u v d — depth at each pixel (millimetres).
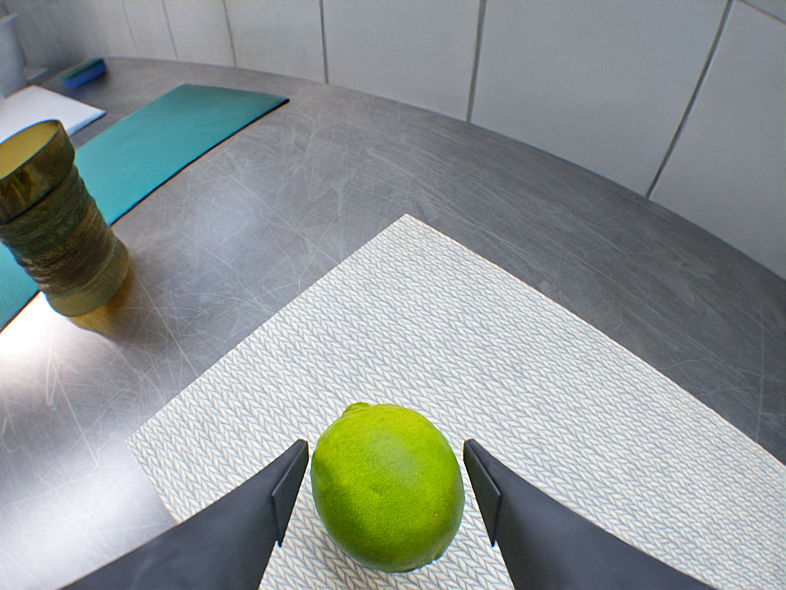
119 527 146
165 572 51
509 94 332
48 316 225
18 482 150
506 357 206
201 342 215
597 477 162
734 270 257
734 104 205
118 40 660
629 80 253
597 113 291
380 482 115
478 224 278
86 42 762
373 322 220
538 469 167
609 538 62
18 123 483
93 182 328
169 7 497
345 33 382
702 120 232
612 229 280
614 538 62
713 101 216
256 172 323
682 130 251
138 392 193
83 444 170
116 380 197
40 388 189
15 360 200
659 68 229
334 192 301
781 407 177
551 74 293
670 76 228
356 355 207
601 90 275
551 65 287
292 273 248
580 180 322
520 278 247
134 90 508
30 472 155
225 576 59
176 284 243
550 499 83
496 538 92
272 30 432
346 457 122
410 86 390
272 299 235
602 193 311
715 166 247
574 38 257
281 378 198
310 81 460
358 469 118
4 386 187
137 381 197
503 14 277
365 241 266
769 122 192
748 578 115
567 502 156
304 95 429
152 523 149
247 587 66
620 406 185
